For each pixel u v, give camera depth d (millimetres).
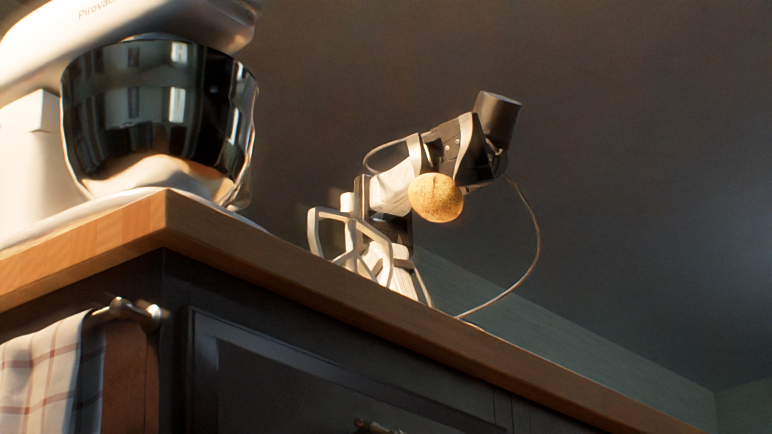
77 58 1753
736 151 4846
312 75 4356
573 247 5431
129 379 1542
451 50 4266
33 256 1662
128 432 1518
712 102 4571
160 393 1509
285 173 4867
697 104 4578
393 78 4386
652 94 4517
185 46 1730
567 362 5923
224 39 1813
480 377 1947
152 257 1579
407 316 1813
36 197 1826
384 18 4115
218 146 1723
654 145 4792
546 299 5832
